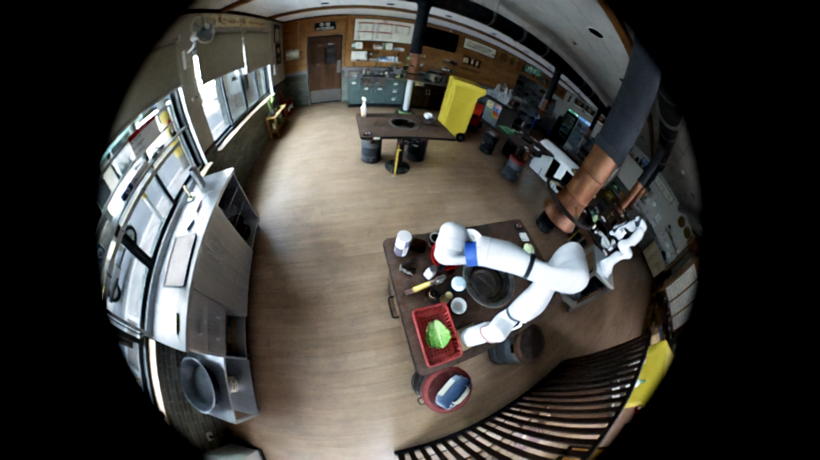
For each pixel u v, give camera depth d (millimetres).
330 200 2242
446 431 886
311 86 4030
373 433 850
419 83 4129
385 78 3872
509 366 1271
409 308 912
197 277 690
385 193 2428
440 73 4098
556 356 1282
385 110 4382
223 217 1092
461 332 843
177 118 699
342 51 3429
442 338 785
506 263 363
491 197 2701
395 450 749
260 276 1525
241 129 1983
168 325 386
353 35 3092
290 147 2913
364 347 1330
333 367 1181
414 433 875
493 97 4891
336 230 1992
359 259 1824
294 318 1368
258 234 1800
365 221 2116
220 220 1047
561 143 6036
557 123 5936
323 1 1405
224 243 1076
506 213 2532
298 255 1744
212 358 628
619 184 3836
